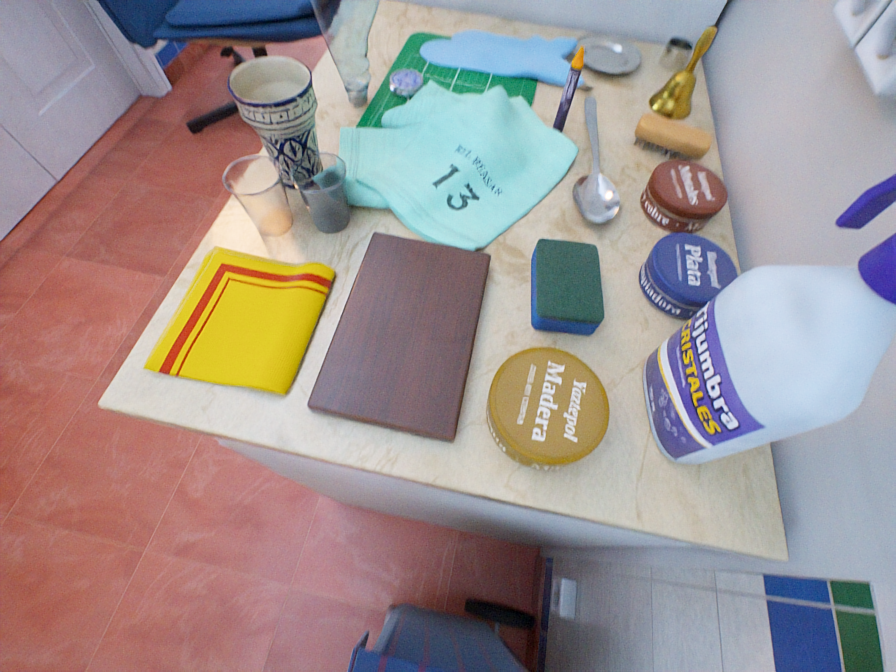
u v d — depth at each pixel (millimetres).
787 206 430
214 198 1665
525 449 316
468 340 383
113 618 998
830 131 391
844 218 218
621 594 613
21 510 1099
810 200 399
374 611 1030
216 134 1850
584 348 405
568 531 574
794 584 331
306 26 1375
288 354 373
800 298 227
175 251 1530
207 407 359
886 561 268
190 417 355
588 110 586
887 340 206
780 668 327
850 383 215
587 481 345
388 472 342
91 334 1354
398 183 475
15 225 1554
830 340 212
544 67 609
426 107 512
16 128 1484
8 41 1403
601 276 448
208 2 1424
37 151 1567
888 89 306
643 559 575
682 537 328
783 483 364
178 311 395
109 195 1647
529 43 660
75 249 1514
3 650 954
